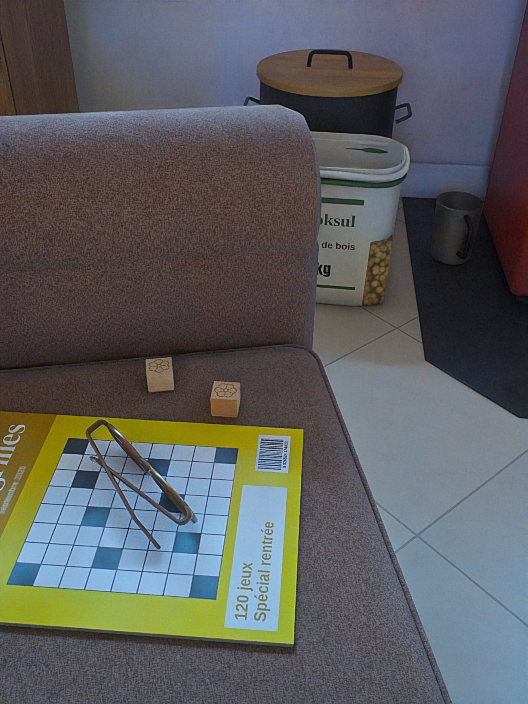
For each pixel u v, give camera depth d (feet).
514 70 5.501
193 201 2.214
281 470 1.974
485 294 5.444
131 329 2.428
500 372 4.675
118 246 2.239
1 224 2.141
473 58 6.089
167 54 6.301
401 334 5.029
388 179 4.664
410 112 5.563
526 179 4.981
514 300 5.381
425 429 4.247
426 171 6.677
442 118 6.416
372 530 1.850
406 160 4.809
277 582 1.684
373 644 1.575
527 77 5.125
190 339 2.495
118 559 1.731
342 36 6.080
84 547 1.758
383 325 5.116
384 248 5.018
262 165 2.237
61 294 2.302
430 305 5.311
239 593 1.659
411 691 1.495
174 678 1.507
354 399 4.459
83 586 1.669
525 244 4.968
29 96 5.070
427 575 3.425
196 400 2.227
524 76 5.206
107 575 1.694
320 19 6.015
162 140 2.219
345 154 5.248
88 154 2.172
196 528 1.809
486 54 6.061
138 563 1.722
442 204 5.800
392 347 4.904
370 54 5.841
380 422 4.292
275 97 5.324
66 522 1.819
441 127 6.465
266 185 2.237
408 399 4.465
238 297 2.424
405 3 5.883
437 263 5.817
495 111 6.337
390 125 5.553
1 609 1.618
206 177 2.210
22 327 2.351
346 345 4.916
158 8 6.080
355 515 1.876
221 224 2.255
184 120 2.282
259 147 2.245
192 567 1.715
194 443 2.055
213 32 6.156
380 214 4.852
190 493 1.903
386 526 3.660
